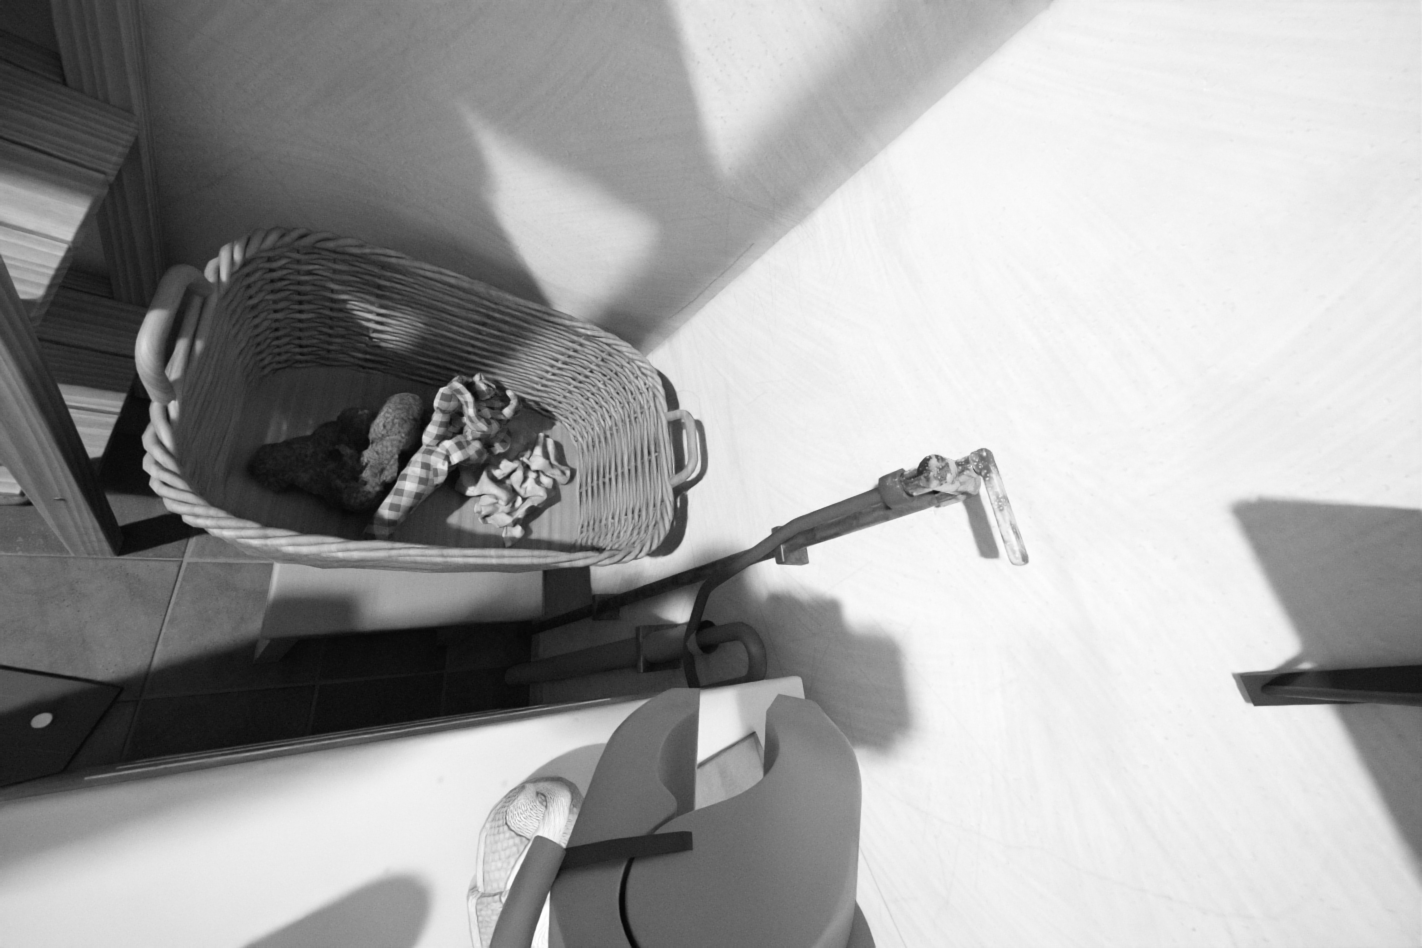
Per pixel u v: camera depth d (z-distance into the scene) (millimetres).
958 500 466
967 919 432
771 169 672
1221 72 412
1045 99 516
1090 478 426
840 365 649
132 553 798
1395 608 301
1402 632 298
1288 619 331
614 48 522
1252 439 359
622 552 641
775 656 638
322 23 475
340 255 562
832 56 554
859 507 473
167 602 804
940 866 455
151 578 802
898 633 525
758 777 410
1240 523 356
